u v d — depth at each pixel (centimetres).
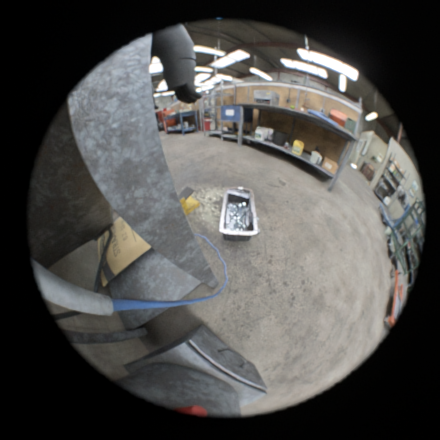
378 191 132.1
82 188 7.7
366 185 178.2
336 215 88.6
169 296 40.8
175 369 8.8
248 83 123.6
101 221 23.1
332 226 79.8
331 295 43.5
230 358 20.6
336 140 97.6
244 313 46.5
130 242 44.1
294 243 72.0
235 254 68.8
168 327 38.5
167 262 51.5
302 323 37.2
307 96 79.9
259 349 31.0
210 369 11.8
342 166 82.1
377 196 149.0
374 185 152.6
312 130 121.5
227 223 80.6
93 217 16.8
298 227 80.5
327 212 91.1
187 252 13.6
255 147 199.8
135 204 5.7
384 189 111.6
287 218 86.2
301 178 129.4
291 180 123.6
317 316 37.3
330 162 103.4
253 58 209.4
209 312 47.0
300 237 74.8
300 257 65.0
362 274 43.5
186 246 12.6
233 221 84.0
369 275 39.1
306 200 101.1
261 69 352.3
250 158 159.0
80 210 10.0
